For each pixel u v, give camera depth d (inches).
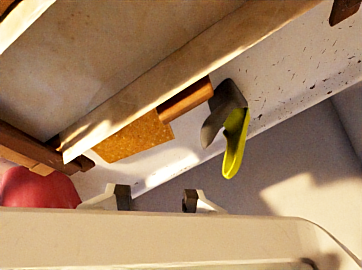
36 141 6.18
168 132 11.45
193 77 5.33
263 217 4.52
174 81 5.52
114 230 3.27
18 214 3.12
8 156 6.61
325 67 10.48
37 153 6.48
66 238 2.95
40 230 2.97
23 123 6.24
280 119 12.12
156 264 2.94
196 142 13.18
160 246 3.20
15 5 3.70
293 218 4.75
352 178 23.97
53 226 3.08
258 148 28.29
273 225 4.31
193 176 31.76
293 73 10.28
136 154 12.65
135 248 3.06
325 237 4.18
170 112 5.86
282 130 27.26
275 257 3.54
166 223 3.66
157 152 13.03
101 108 6.36
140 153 12.67
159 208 33.71
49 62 4.99
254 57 8.92
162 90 5.63
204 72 5.23
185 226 3.70
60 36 4.61
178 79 5.48
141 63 5.60
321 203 25.00
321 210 24.95
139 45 5.16
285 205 26.51
